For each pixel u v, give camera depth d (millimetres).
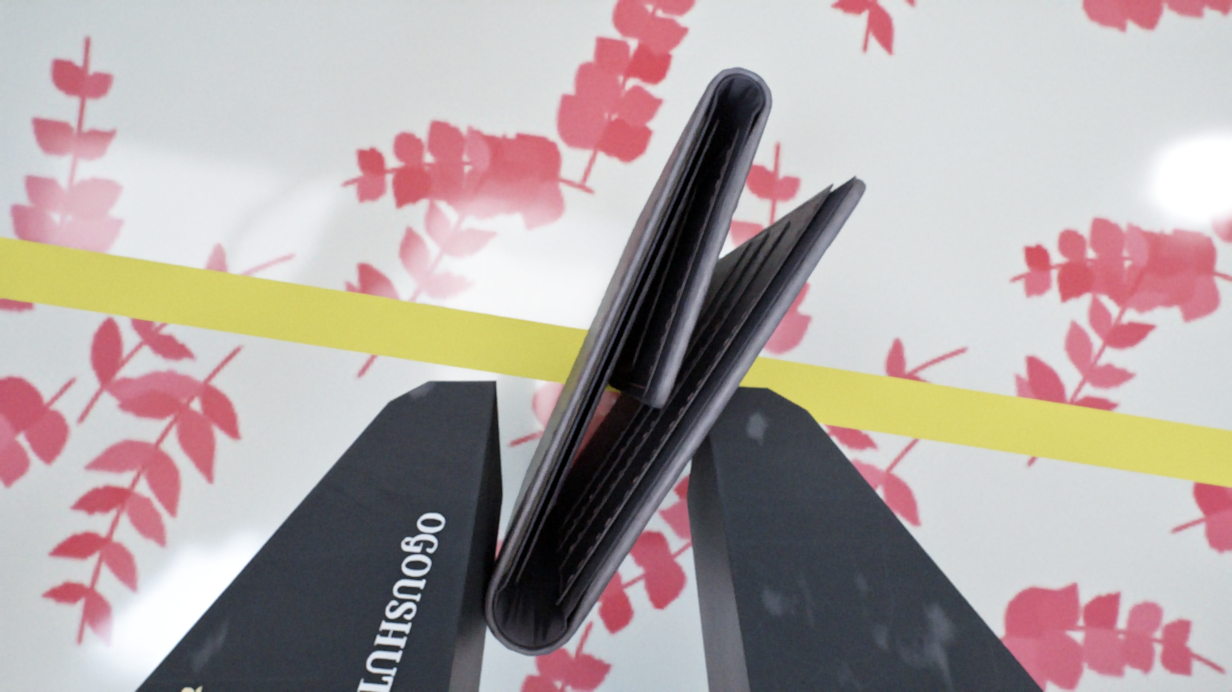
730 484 107
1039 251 225
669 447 116
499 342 217
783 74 222
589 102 219
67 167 212
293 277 215
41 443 210
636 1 221
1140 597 225
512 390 217
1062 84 226
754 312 120
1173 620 225
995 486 223
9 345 210
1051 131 226
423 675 84
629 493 117
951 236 224
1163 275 227
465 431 113
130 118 213
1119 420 225
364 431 113
